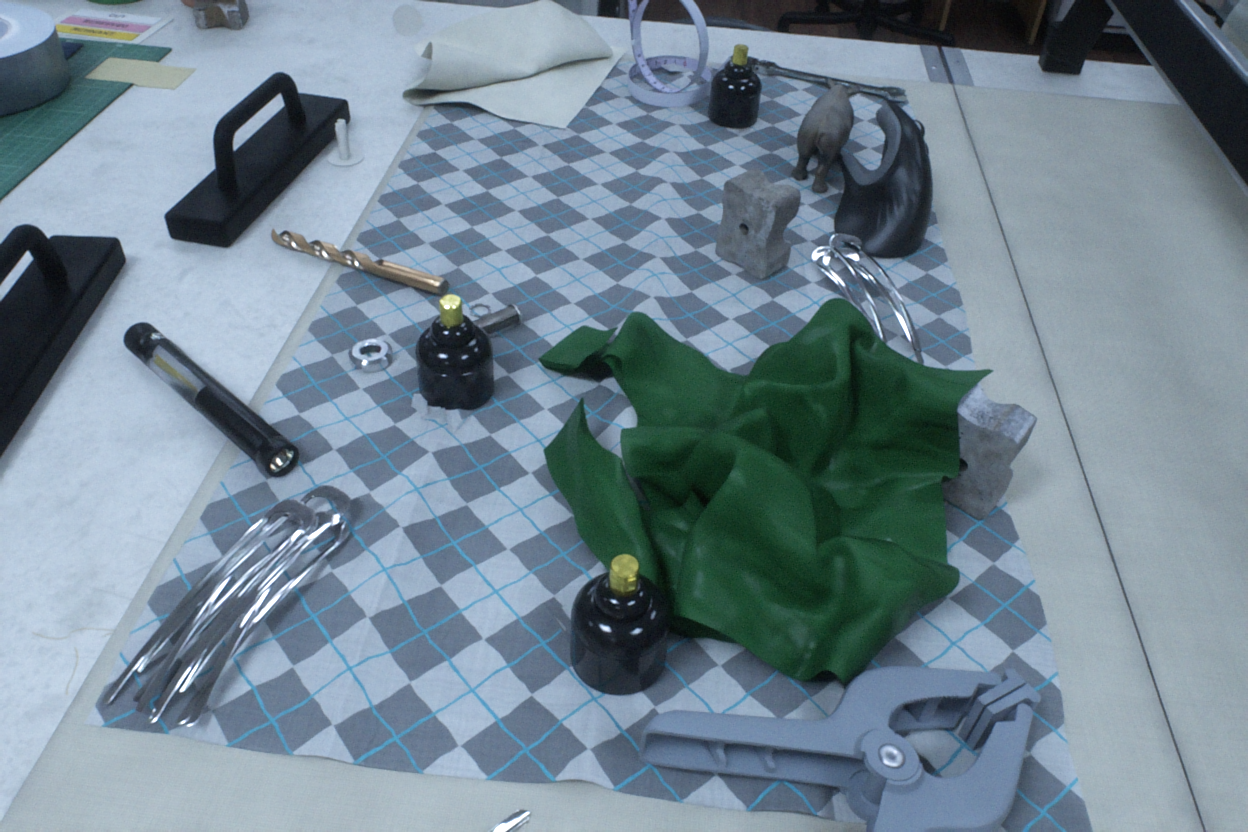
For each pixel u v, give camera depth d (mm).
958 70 1048
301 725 447
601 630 445
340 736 441
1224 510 579
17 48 852
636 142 885
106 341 647
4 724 444
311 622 489
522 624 495
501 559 525
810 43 1083
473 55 926
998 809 402
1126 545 555
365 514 543
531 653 482
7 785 423
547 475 571
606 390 626
